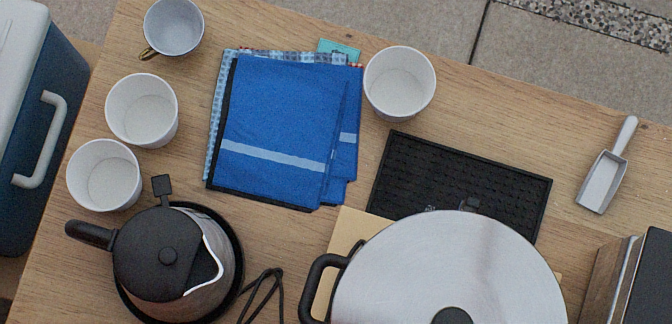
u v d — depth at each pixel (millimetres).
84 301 1802
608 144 1841
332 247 1681
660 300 1497
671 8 2801
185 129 1841
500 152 1838
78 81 2268
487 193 1825
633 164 1836
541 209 1817
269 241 1817
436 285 1264
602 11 2801
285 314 1801
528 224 1818
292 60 1847
